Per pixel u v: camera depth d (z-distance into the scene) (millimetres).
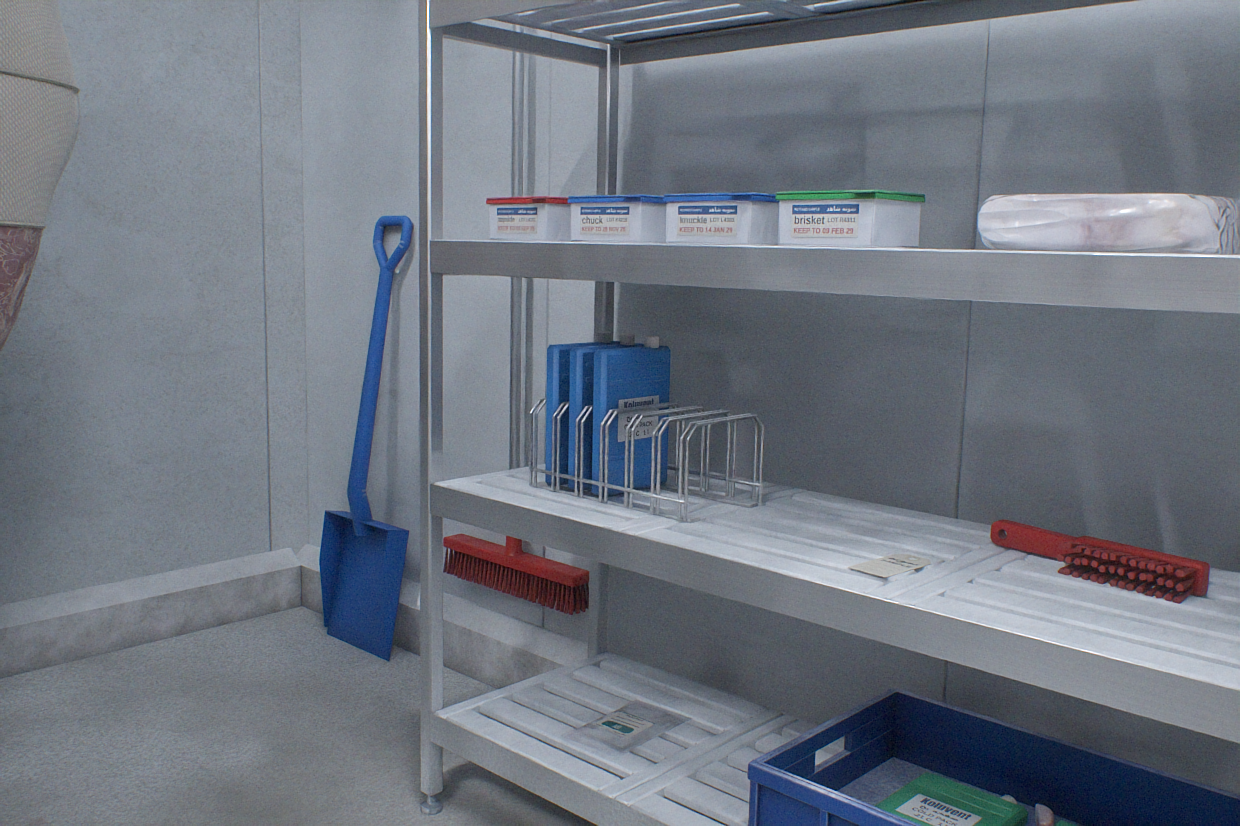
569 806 1803
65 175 2695
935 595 1391
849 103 1957
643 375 1898
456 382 2762
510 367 2531
